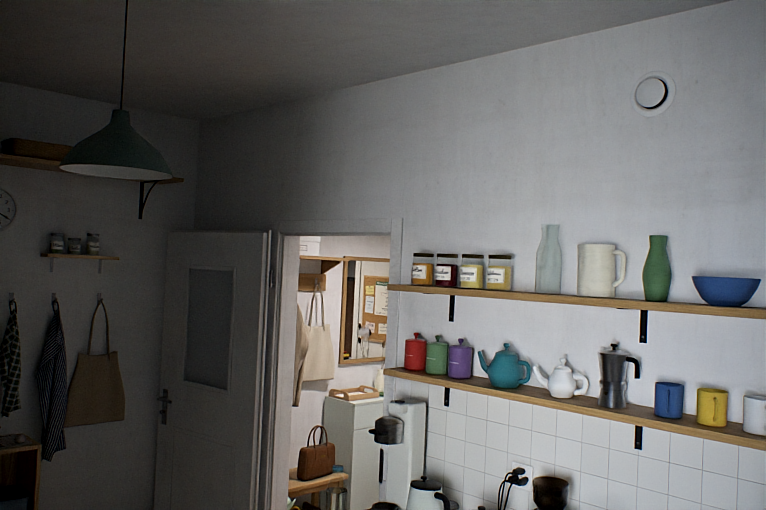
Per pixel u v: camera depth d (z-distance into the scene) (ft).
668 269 6.921
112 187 13.013
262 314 11.996
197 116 13.805
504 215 8.785
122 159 6.632
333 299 16.845
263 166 12.565
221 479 12.334
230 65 10.097
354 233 10.829
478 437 8.870
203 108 13.050
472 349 9.038
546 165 8.387
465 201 9.239
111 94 12.259
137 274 13.381
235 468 12.128
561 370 7.644
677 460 7.095
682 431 6.456
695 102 7.168
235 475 12.120
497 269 8.260
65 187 12.419
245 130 13.035
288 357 12.247
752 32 6.811
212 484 12.473
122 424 13.220
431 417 9.440
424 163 9.792
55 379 12.060
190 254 13.152
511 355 8.150
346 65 9.827
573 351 8.012
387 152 10.328
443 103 9.597
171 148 13.831
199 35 8.810
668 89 7.349
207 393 12.670
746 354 6.707
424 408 9.123
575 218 8.077
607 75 7.879
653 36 7.520
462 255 8.662
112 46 9.442
